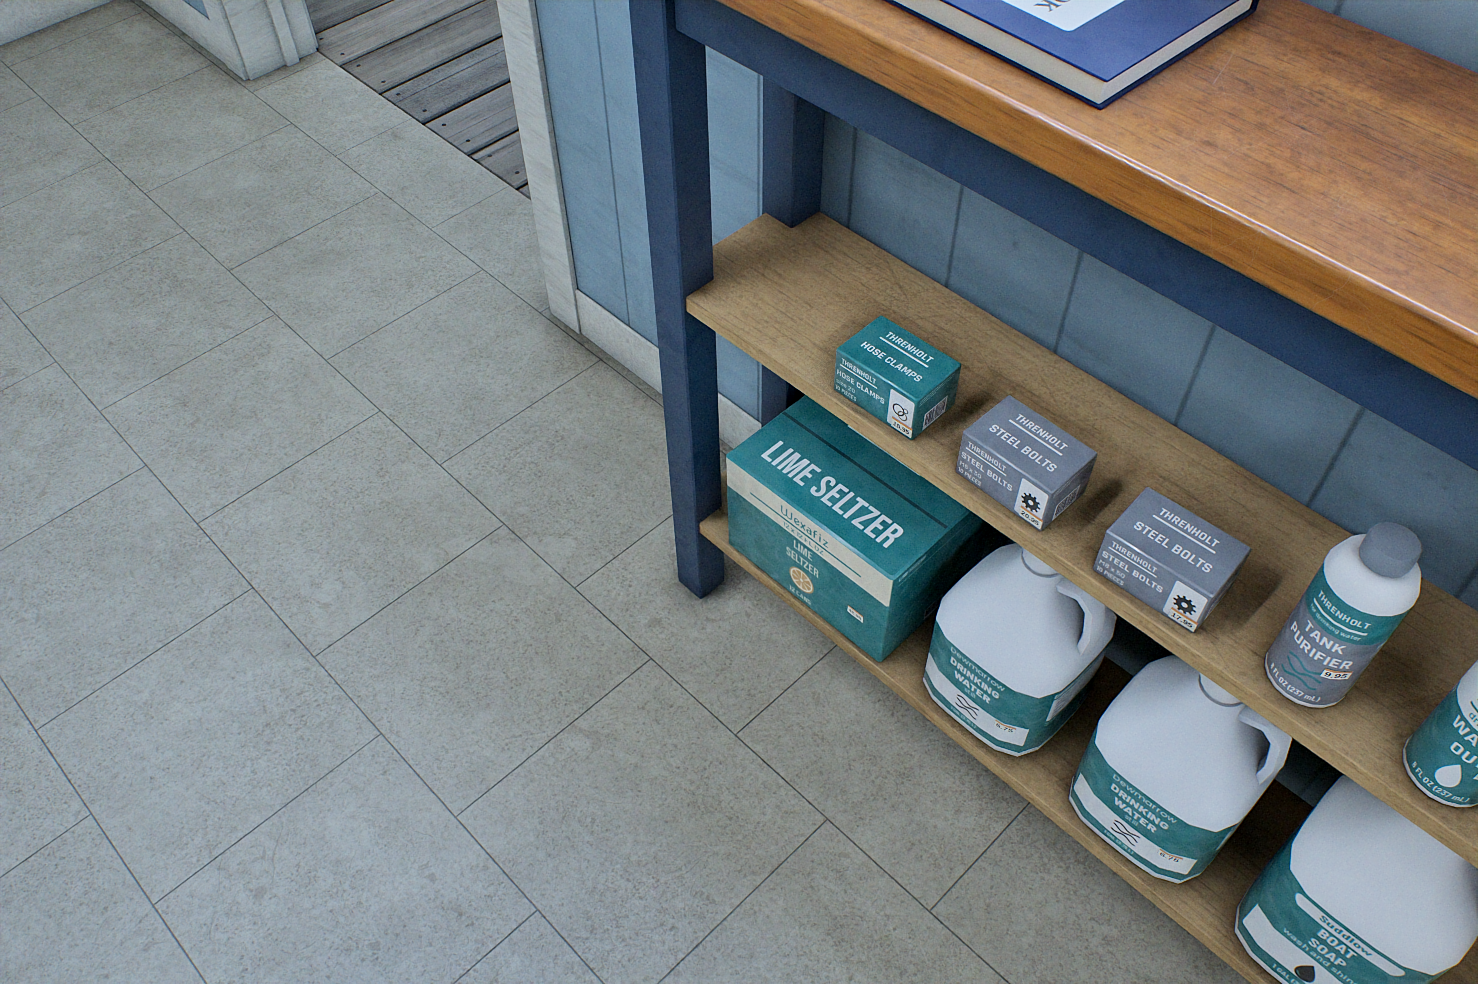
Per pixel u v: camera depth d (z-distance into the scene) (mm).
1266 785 1078
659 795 1403
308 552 1632
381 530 1655
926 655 1335
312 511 1677
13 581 1605
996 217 1115
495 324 1916
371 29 2496
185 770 1427
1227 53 750
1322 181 666
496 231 2065
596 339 1874
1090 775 1145
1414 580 781
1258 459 1048
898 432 1061
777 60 892
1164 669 1115
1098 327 1099
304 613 1569
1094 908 1314
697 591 1569
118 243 2057
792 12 808
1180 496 1012
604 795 1404
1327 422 973
